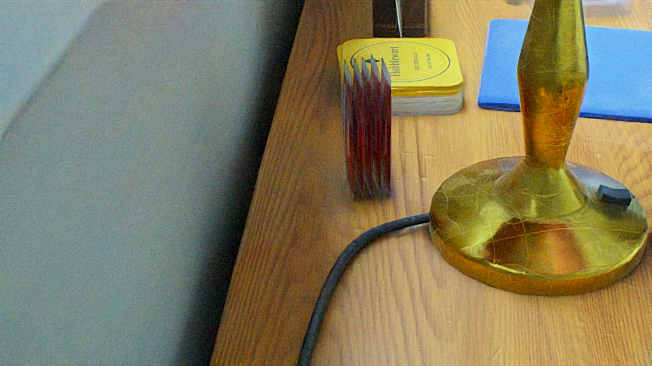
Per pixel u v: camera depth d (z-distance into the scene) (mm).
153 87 452
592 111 707
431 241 573
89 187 358
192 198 543
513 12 903
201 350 568
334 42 847
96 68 364
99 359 369
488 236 542
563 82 505
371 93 596
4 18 138
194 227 549
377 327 505
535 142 536
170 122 488
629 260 529
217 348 494
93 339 362
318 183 636
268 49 848
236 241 692
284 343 496
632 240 539
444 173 643
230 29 656
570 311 510
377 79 577
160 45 463
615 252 529
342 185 633
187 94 526
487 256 532
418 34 849
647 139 677
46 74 159
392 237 579
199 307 563
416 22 843
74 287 340
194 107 545
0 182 273
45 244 311
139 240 430
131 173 416
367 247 570
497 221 549
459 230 553
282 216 602
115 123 391
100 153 371
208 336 590
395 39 785
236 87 685
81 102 347
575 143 674
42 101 307
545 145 534
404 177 640
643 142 673
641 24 875
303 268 554
